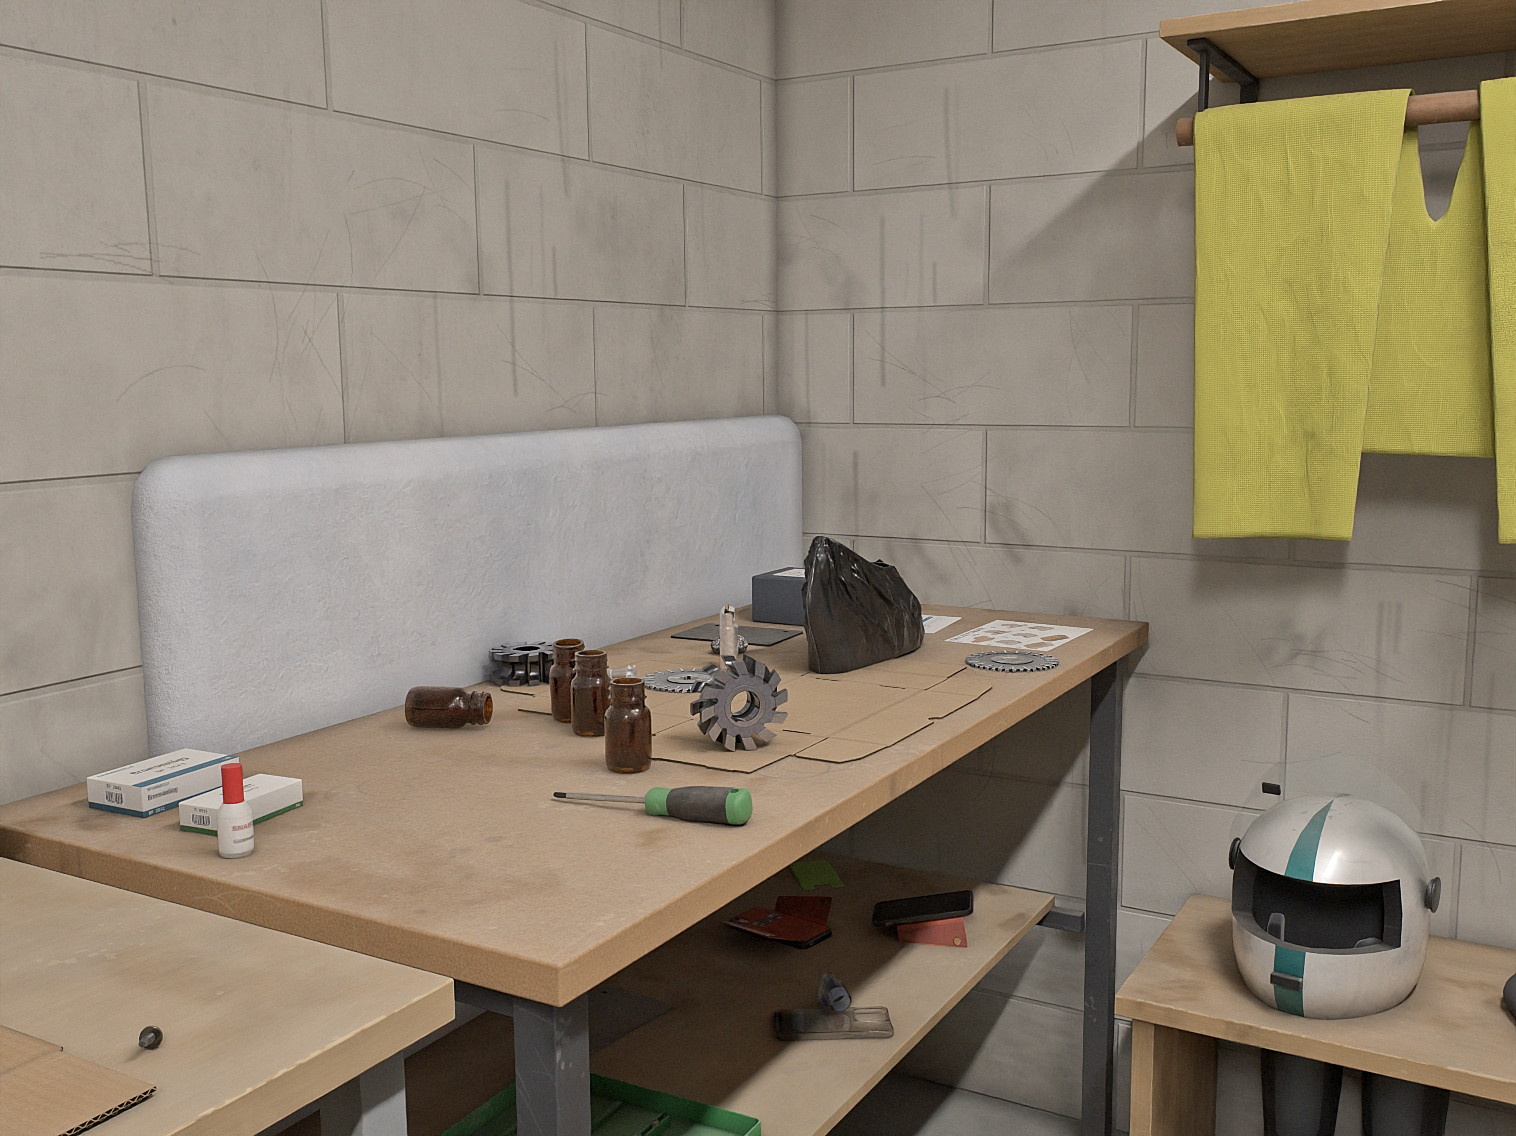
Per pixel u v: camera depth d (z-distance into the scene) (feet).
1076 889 7.990
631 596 7.084
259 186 5.180
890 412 8.183
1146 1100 6.488
